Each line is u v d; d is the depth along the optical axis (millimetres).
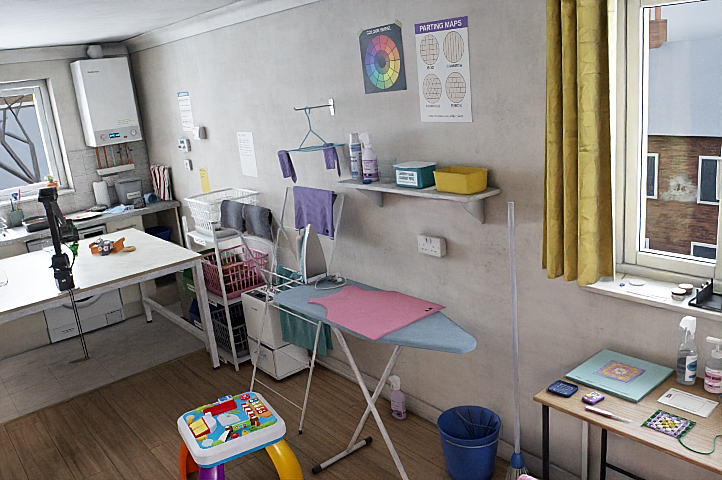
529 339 2540
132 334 4765
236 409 2818
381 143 2965
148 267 3668
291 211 3781
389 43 2749
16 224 4796
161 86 4888
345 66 3032
